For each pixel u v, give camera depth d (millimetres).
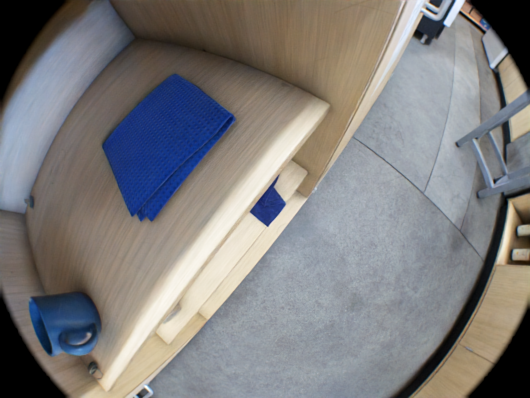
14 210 201
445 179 709
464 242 630
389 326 613
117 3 166
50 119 229
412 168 742
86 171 213
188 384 632
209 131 179
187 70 224
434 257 647
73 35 156
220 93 205
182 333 449
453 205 678
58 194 217
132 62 258
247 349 663
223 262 401
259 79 204
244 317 697
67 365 114
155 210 174
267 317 689
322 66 146
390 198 730
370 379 555
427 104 800
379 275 672
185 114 190
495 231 594
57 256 192
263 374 627
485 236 606
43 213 218
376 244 700
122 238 182
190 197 182
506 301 292
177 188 178
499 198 623
